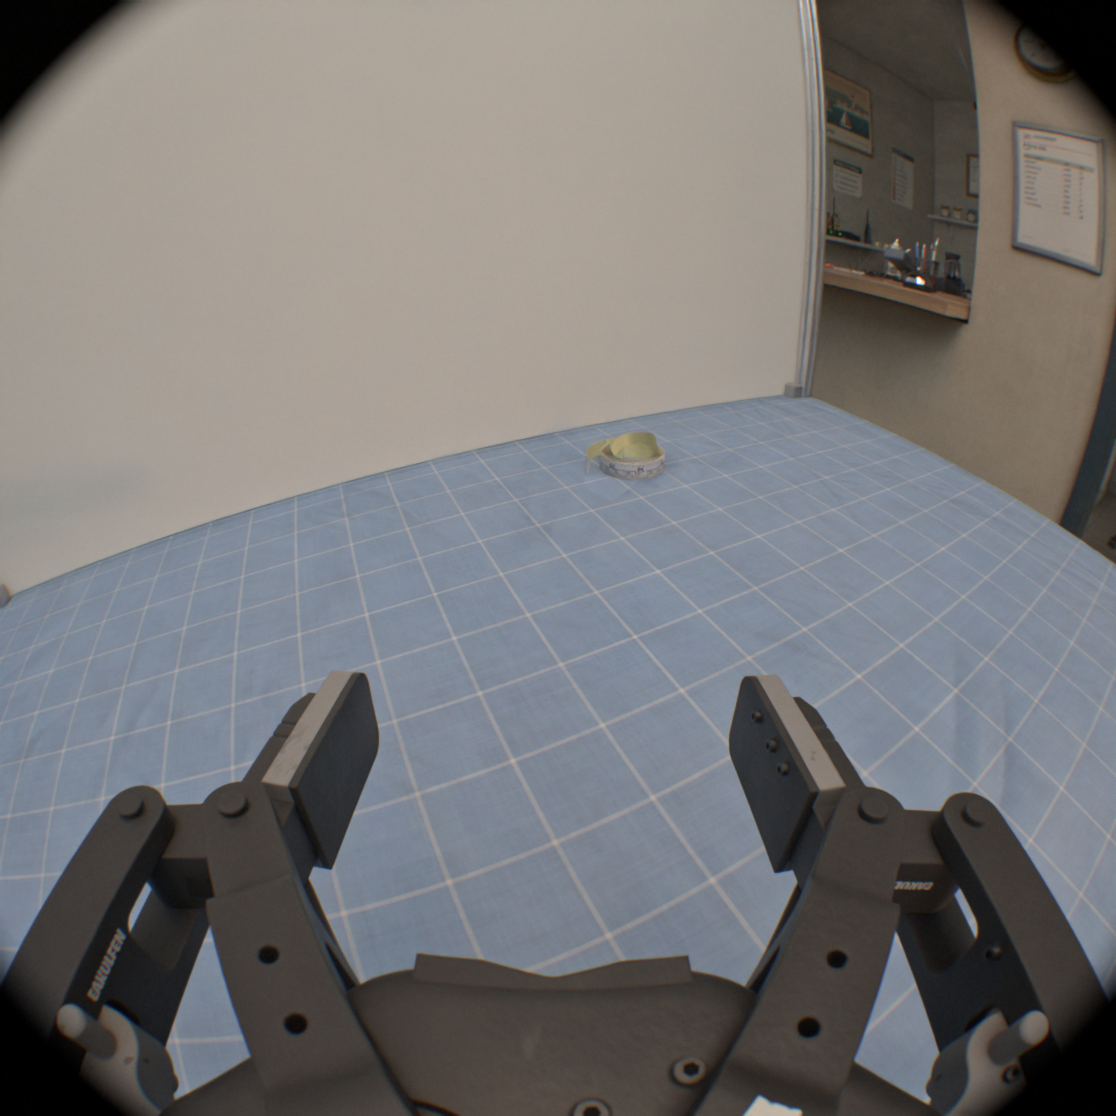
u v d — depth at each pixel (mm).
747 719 100
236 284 337
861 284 1065
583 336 502
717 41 357
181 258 300
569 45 324
